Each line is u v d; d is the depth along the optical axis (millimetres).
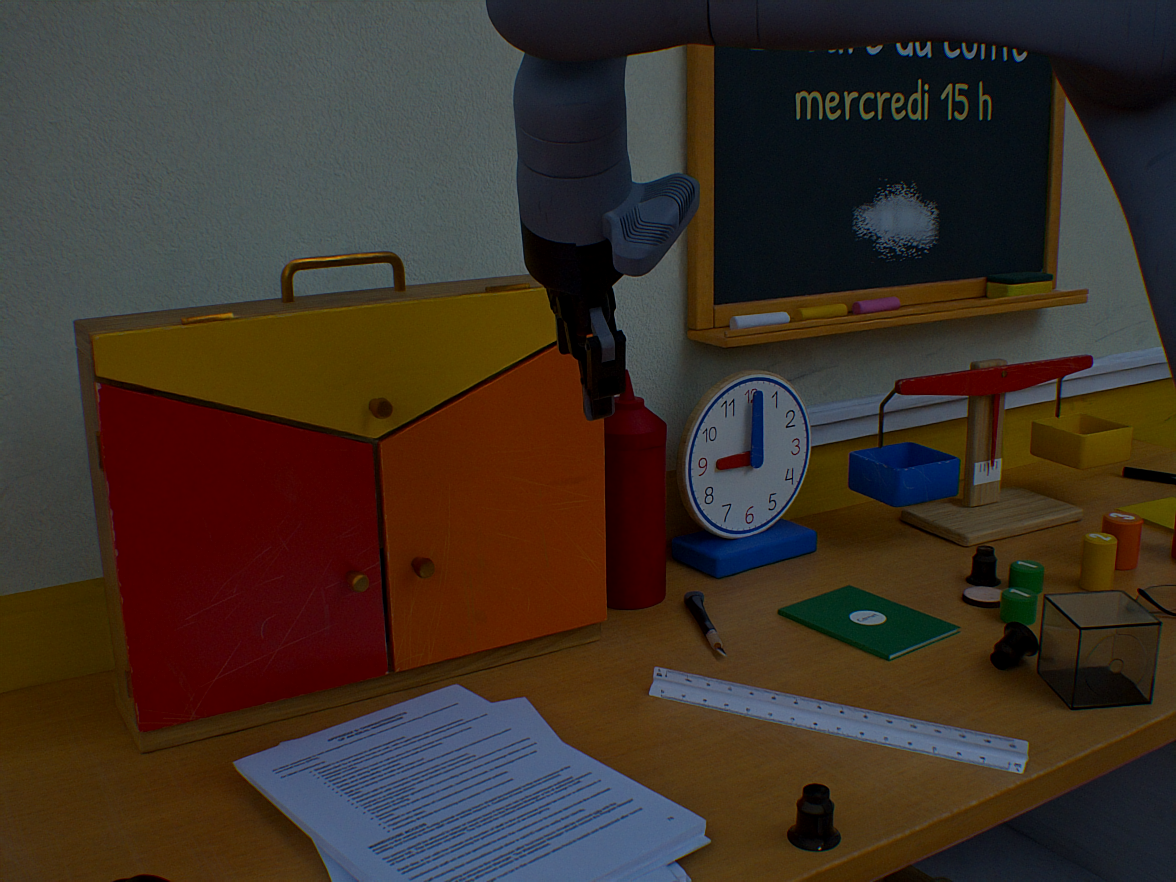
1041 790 955
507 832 850
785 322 1424
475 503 1100
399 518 1064
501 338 1079
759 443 1391
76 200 1057
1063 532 1496
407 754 957
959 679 1115
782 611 1266
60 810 911
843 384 1570
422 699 1048
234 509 986
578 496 1155
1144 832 1317
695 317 1404
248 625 1012
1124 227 1804
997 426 1519
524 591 1146
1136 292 1851
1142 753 1025
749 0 651
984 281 1635
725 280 1422
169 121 1084
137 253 1095
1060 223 1726
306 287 1185
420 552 1082
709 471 1374
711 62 1342
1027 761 963
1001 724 1030
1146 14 581
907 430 1647
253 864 848
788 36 662
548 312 1098
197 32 1080
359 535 1048
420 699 1048
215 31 1088
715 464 1377
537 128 753
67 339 1078
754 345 1482
